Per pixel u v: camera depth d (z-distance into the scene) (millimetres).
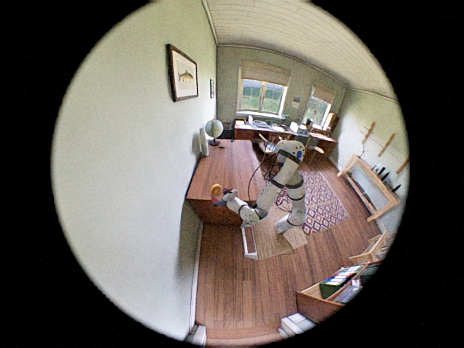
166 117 439
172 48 275
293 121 2535
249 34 885
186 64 479
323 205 1394
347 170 1850
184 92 564
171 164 538
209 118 1588
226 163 1045
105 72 80
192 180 846
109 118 143
